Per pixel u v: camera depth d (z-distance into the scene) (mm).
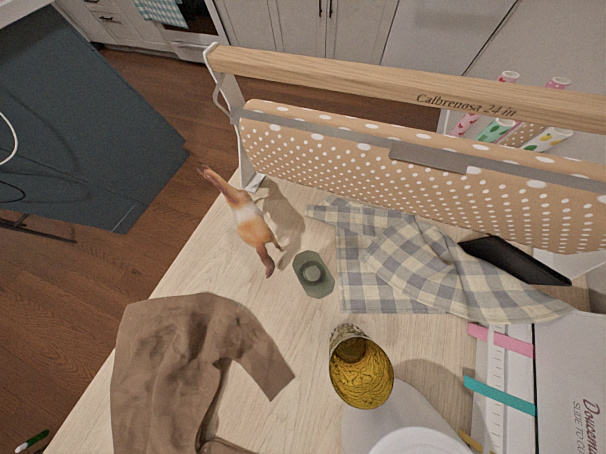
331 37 1355
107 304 1057
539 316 261
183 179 1385
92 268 1149
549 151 508
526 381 265
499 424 249
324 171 326
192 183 1365
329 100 1640
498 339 286
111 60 2148
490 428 248
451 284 340
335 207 412
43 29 693
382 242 372
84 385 910
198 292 364
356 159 281
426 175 262
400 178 279
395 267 358
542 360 260
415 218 398
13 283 1141
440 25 1112
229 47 247
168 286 372
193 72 1946
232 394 298
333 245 385
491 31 1067
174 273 382
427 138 255
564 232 261
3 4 597
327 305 341
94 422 294
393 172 275
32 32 675
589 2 562
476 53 1173
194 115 1669
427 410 229
